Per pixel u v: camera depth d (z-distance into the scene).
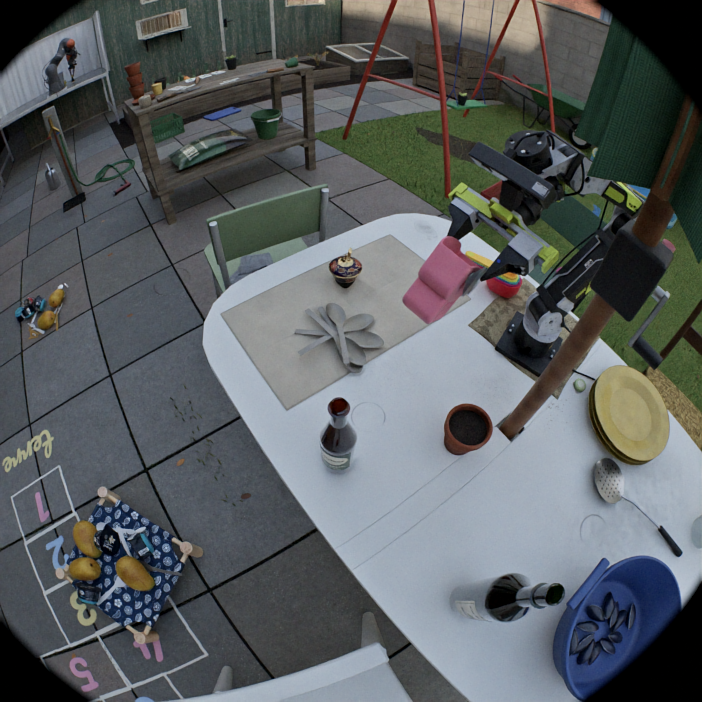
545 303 0.712
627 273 0.349
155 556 1.094
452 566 0.571
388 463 0.693
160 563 1.079
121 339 1.767
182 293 1.950
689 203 0.214
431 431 0.731
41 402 1.529
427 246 1.065
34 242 2.380
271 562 1.185
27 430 1.429
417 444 0.715
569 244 2.268
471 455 0.698
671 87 0.168
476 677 0.434
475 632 0.490
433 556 0.584
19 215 2.723
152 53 4.318
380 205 2.429
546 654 0.440
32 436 1.417
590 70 2.942
